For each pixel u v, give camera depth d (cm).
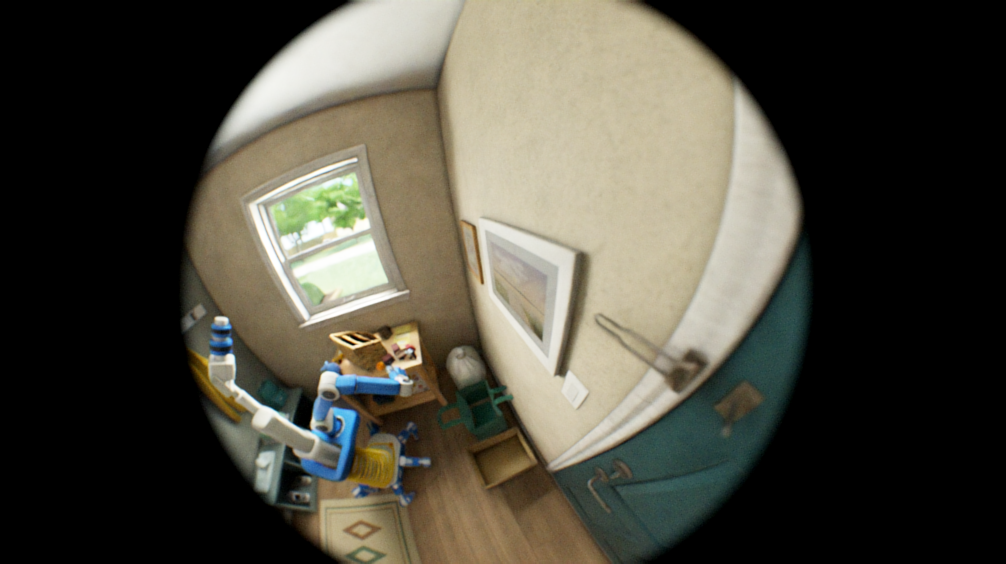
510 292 62.0
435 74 60.6
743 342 8.2
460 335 173.8
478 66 32.1
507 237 50.1
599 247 24.8
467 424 106.6
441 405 145.8
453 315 159.7
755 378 6.5
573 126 20.1
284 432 30.1
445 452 108.0
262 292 74.6
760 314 6.8
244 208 48.9
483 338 161.4
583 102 16.6
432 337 160.8
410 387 72.4
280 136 45.9
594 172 20.7
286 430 31.3
